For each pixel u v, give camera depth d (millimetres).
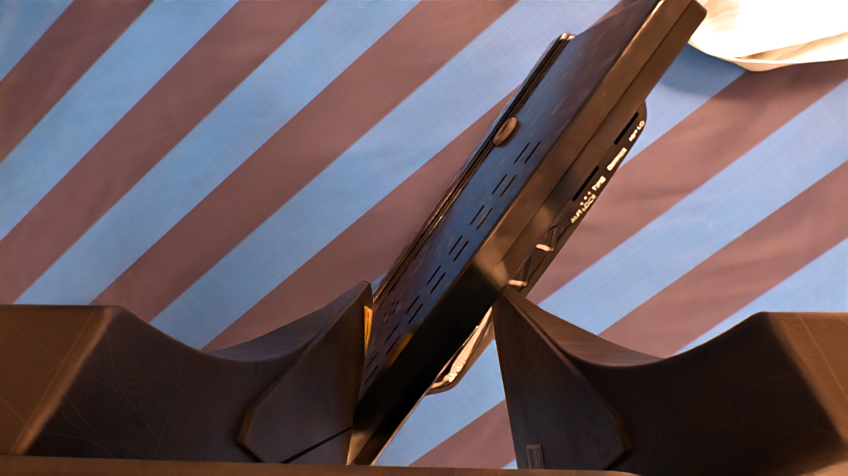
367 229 240
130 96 244
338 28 228
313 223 243
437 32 223
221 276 253
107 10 239
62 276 264
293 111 236
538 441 93
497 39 220
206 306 256
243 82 237
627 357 71
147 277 258
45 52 246
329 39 229
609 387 59
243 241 248
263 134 239
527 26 218
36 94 250
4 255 266
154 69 241
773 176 215
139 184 251
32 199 259
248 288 252
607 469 60
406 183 234
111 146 249
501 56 221
